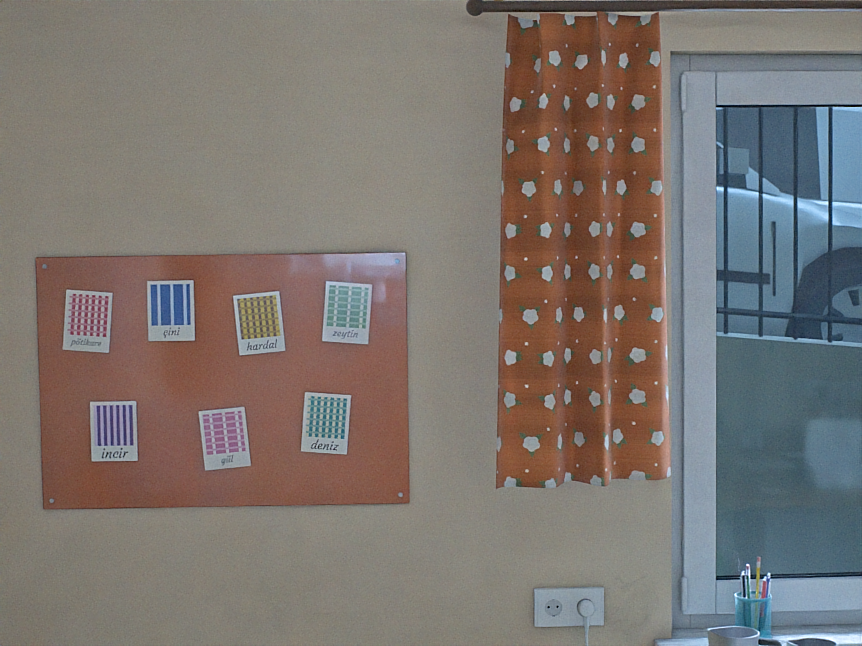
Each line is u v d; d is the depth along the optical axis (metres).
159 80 3.326
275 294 3.351
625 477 3.383
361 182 3.357
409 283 3.376
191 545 3.395
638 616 3.445
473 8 3.239
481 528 3.418
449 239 3.373
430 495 3.408
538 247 3.266
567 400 3.353
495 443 3.406
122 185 3.338
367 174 3.356
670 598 3.445
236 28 3.325
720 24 3.364
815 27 3.373
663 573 3.440
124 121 3.329
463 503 3.412
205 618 3.407
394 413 3.381
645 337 3.324
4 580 3.384
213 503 3.379
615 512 3.427
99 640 3.401
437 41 3.343
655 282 3.302
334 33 3.334
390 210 3.364
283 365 3.365
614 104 3.311
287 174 3.350
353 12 3.332
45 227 3.337
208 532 3.395
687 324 3.463
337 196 3.357
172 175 3.340
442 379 3.392
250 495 3.381
